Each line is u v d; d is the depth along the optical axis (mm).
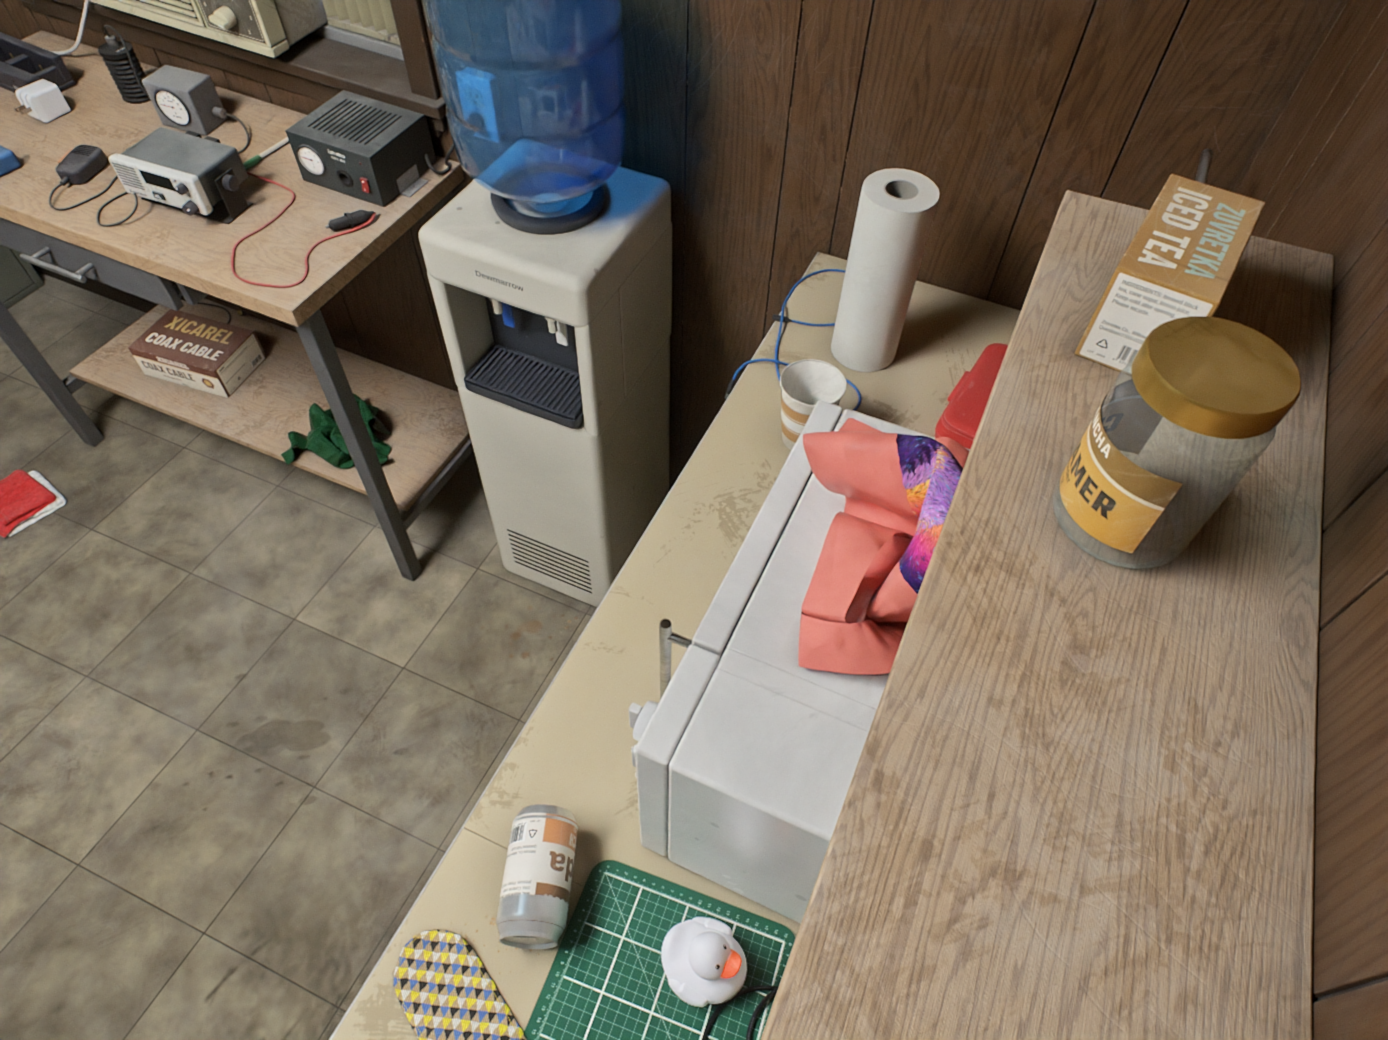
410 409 2248
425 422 2223
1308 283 698
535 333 1654
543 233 1428
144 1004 1626
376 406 2250
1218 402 431
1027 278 1441
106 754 1899
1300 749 463
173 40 1839
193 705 1970
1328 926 402
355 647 2069
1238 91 1142
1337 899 402
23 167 1687
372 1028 827
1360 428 556
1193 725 468
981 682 479
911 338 1432
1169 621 506
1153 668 488
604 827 942
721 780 709
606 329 1498
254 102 1860
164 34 1805
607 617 1098
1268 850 431
